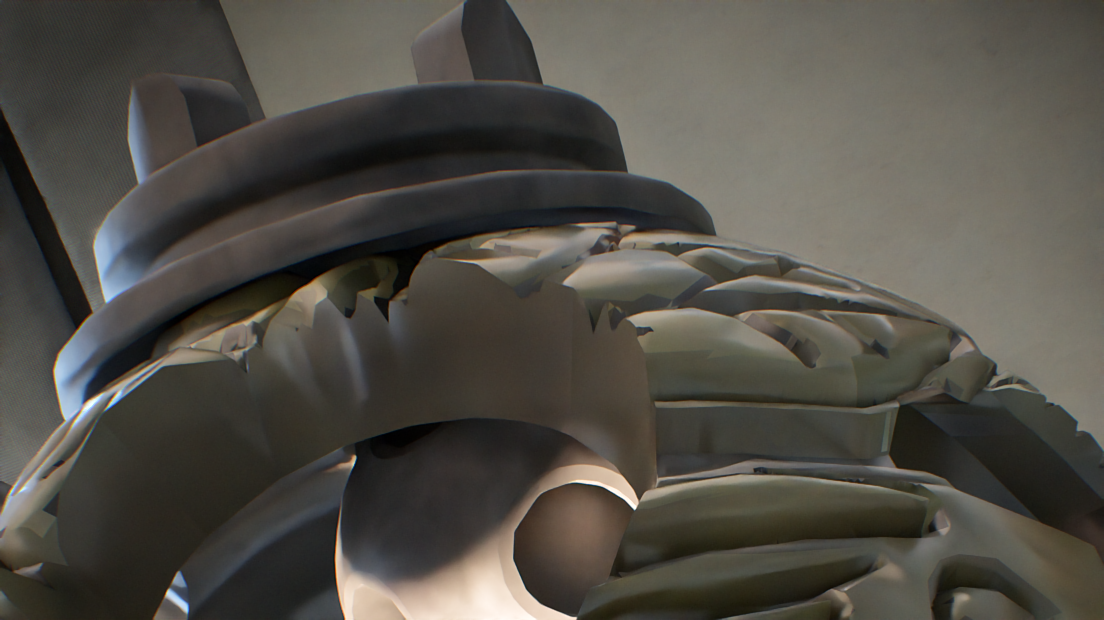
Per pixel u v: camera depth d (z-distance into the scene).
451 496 0.127
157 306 0.124
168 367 0.118
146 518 0.118
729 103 1.757
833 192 1.801
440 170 0.127
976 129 1.841
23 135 1.237
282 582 0.147
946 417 0.130
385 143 0.126
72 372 0.130
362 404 0.121
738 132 1.764
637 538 0.100
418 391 0.120
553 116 0.131
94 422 0.118
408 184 0.127
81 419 0.119
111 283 0.135
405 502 0.129
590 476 0.126
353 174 0.127
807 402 0.111
